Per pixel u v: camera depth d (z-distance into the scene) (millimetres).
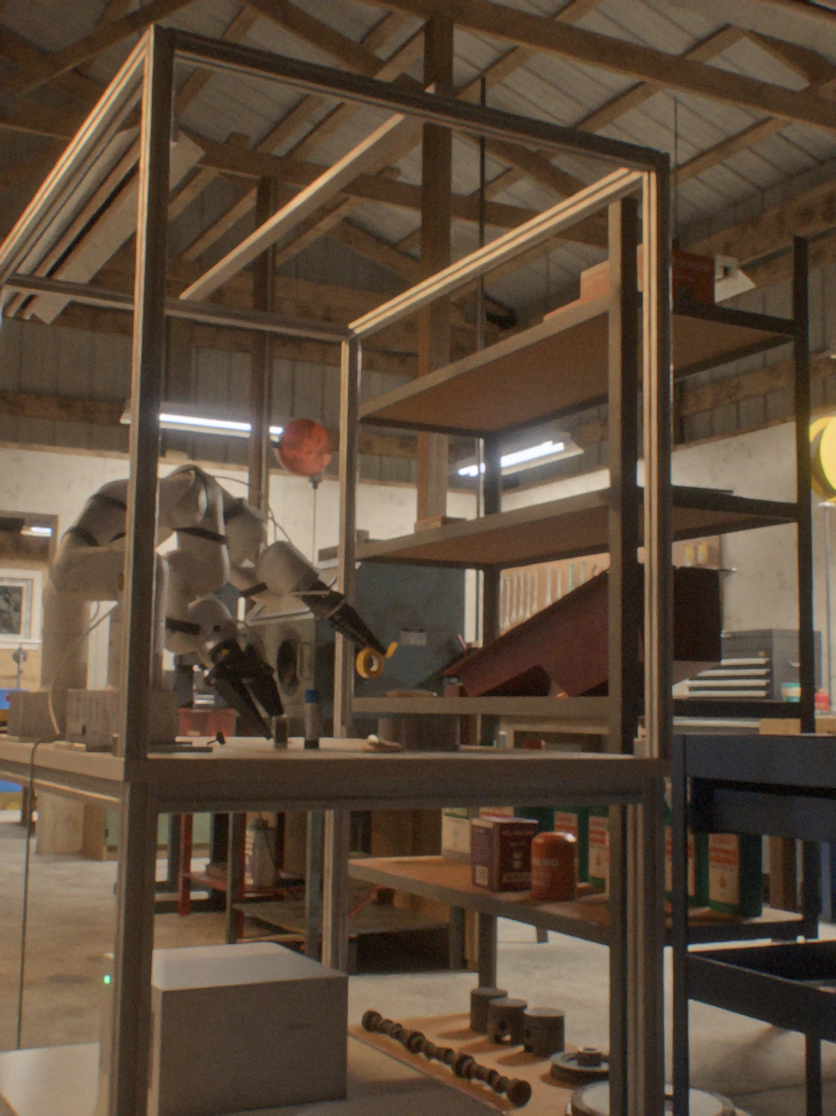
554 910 2573
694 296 2753
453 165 8502
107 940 5213
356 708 3357
